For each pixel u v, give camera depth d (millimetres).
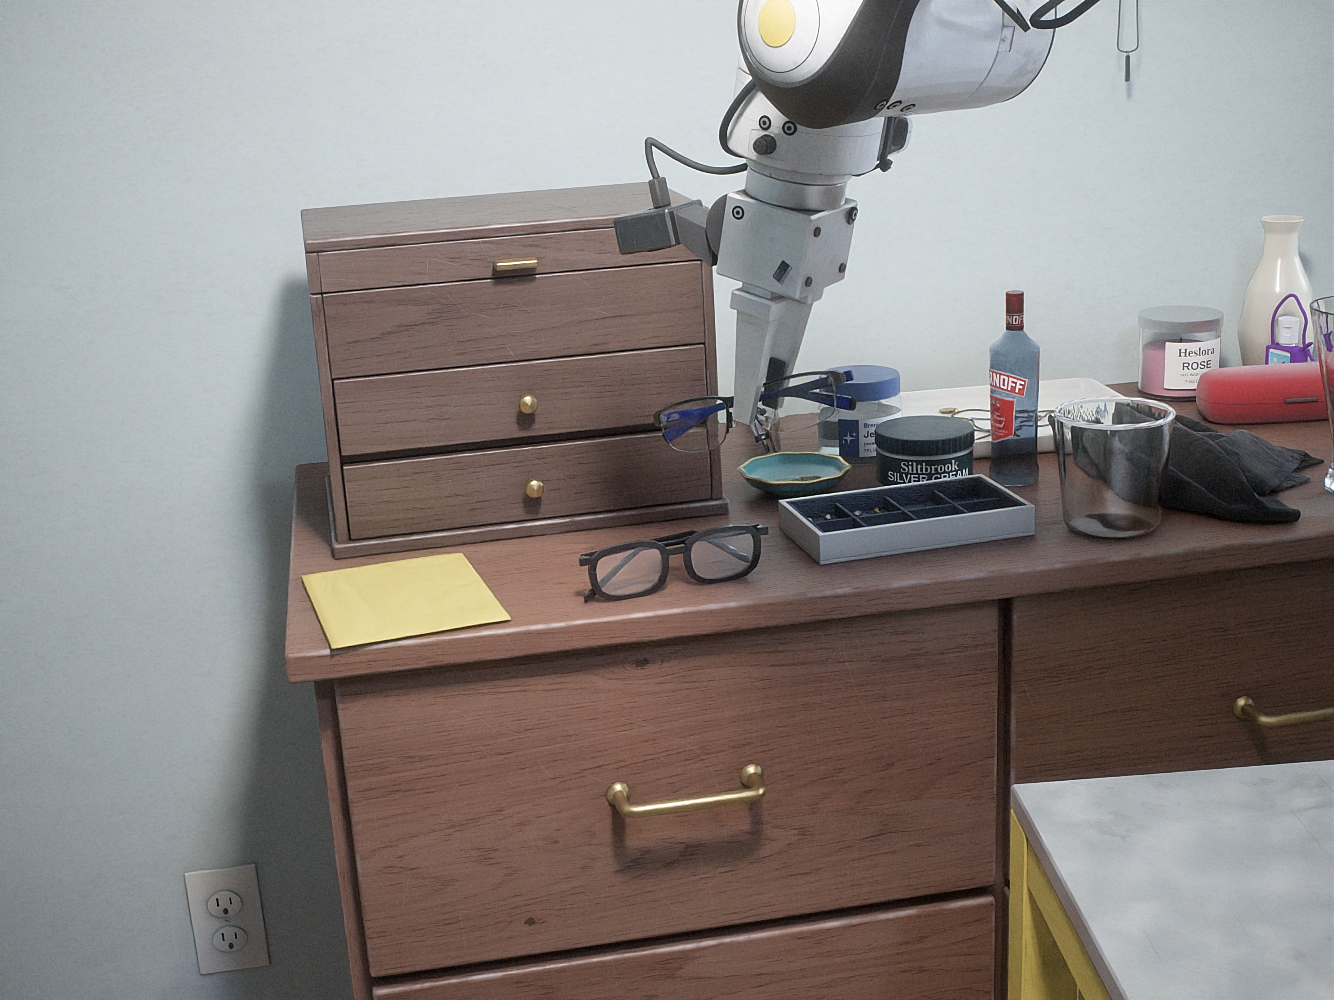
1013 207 1625
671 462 1316
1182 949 872
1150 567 1201
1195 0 1601
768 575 1195
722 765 1197
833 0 789
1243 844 971
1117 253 1659
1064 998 1066
